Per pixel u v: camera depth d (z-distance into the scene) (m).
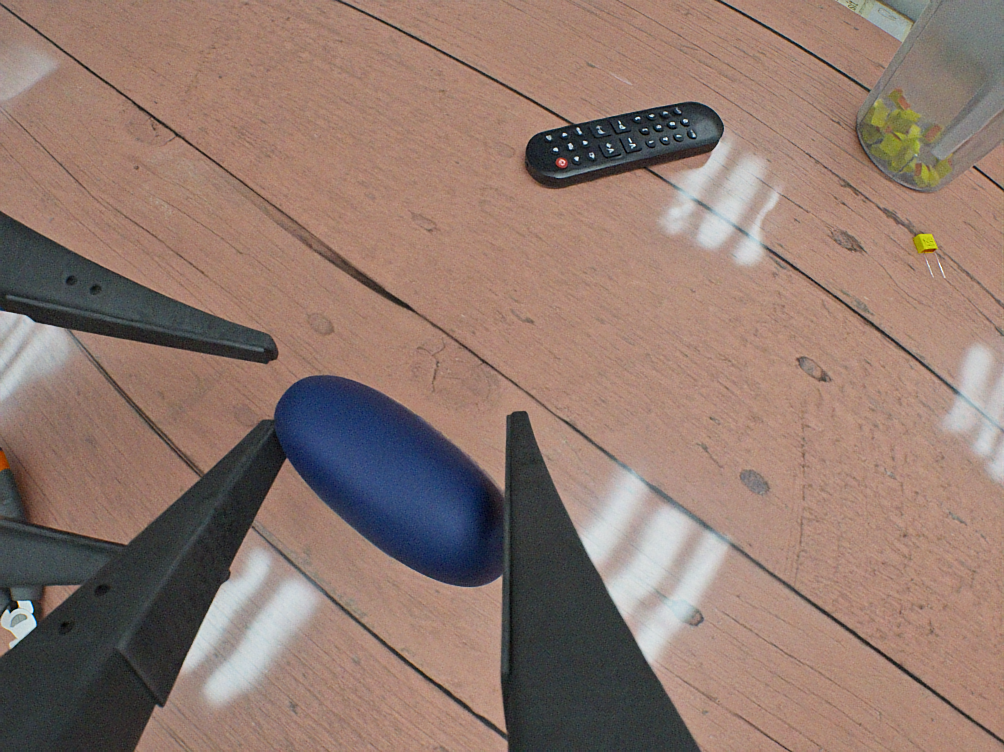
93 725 0.057
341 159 0.452
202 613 0.085
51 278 0.109
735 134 0.476
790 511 0.370
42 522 0.347
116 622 0.068
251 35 0.502
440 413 0.385
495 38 0.505
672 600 0.349
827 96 0.501
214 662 0.325
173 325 0.116
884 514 0.370
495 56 0.496
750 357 0.406
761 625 0.344
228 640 0.330
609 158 0.436
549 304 0.414
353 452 0.103
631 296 0.418
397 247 0.425
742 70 0.505
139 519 0.352
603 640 0.064
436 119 0.468
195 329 0.118
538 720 0.055
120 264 0.415
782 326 0.415
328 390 0.111
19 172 0.446
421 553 0.101
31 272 0.108
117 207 0.433
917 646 0.339
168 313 0.117
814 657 0.337
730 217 0.446
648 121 0.450
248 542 0.352
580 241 0.432
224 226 0.428
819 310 0.421
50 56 0.498
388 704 0.323
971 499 0.374
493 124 0.468
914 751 0.314
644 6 0.531
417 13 0.515
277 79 0.482
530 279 0.420
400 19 0.511
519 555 0.080
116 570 0.077
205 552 0.089
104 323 0.114
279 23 0.508
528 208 0.441
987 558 0.359
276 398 0.384
